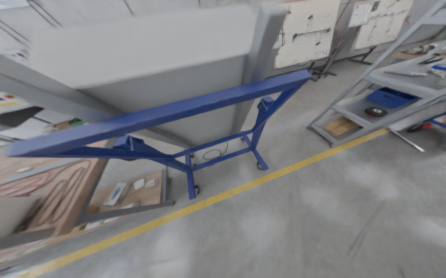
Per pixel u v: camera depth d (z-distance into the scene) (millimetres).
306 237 872
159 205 908
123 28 241
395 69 880
